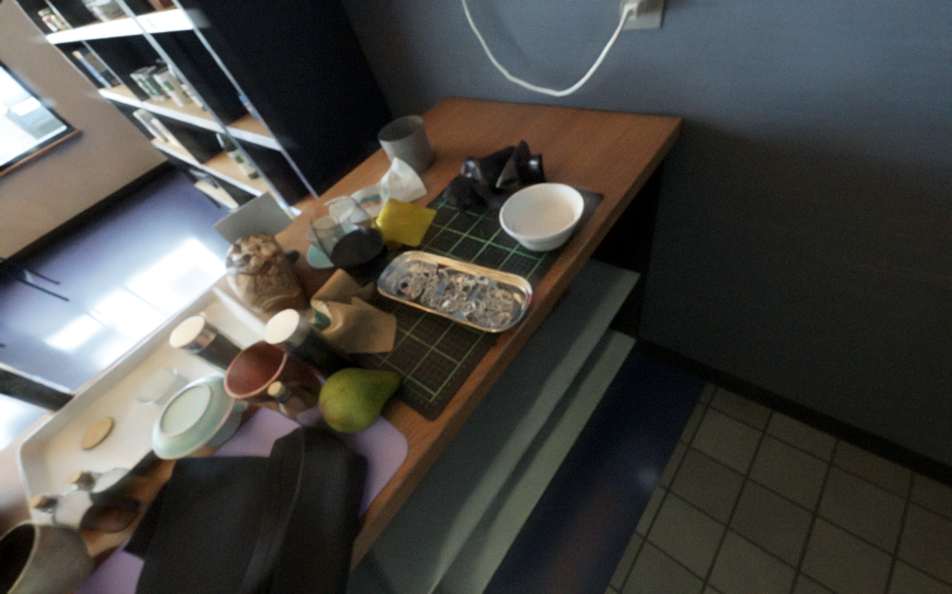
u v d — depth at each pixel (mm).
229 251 608
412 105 1143
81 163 3413
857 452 1034
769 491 1029
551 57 760
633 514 1076
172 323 668
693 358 1204
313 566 363
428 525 778
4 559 400
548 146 738
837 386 928
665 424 1201
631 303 1151
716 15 557
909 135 526
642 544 1028
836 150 587
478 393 468
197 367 599
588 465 1185
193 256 2669
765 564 943
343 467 403
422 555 747
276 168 1393
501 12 755
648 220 878
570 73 760
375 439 445
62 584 391
